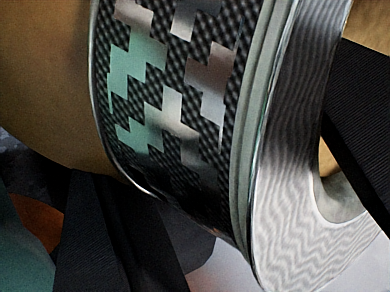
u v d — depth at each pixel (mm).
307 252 108
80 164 114
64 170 264
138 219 115
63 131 106
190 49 84
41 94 101
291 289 109
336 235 116
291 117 83
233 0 80
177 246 220
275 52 77
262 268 96
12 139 262
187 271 229
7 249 126
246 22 79
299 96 82
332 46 84
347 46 103
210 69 83
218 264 232
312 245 108
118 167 108
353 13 148
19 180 281
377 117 94
